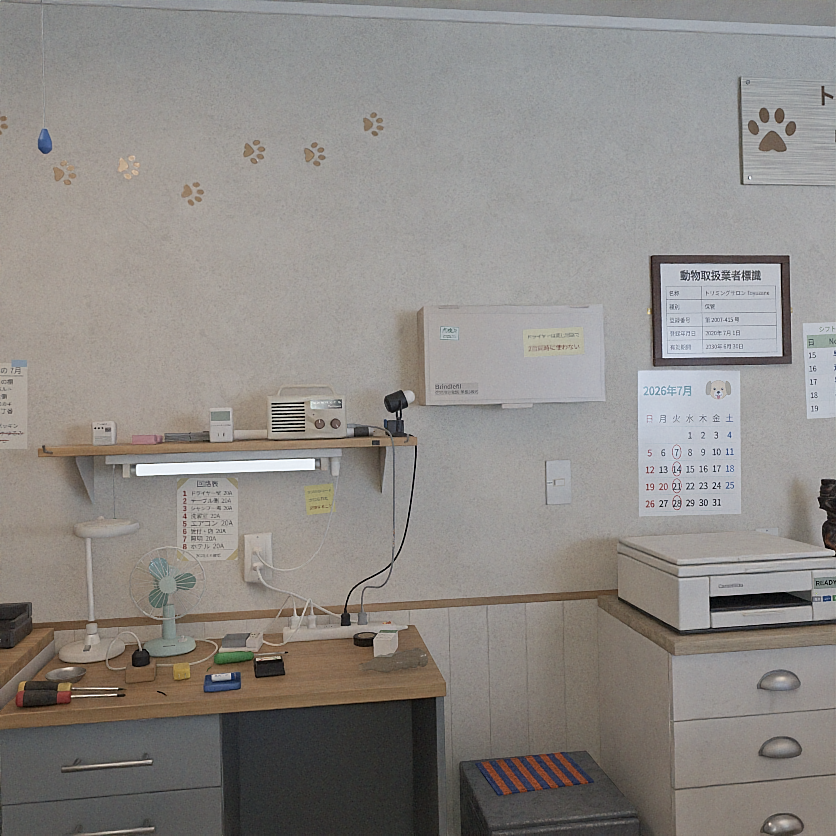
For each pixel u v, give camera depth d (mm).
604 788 1970
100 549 2037
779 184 2281
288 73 2102
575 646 2209
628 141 2232
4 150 2005
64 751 1597
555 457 2203
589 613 2215
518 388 2070
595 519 2219
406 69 2145
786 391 2298
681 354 2247
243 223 2086
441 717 1721
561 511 2206
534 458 2195
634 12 2196
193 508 2068
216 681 1716
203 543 2072
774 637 1792
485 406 2176
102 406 2037
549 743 2199
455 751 2163
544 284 2199
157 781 1622
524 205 2191
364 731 2101
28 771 1587
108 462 1867
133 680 1730
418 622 2149
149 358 2053
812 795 1822
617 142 2228
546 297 2199
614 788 1968
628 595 2071
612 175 2226
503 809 1879
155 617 1930
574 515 2211
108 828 1609
